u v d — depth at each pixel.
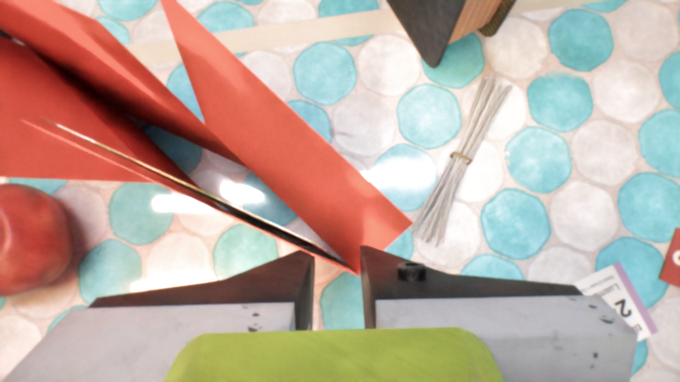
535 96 0.357
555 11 0.367
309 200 0.200
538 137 0.352
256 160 0.219
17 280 0.299
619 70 0.359
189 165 0.356
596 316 0.077
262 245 0.345
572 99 0.356
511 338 0.072
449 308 0.080
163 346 0.072
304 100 0.362
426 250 0.342
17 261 0.293
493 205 0.345
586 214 0.343
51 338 0.075
